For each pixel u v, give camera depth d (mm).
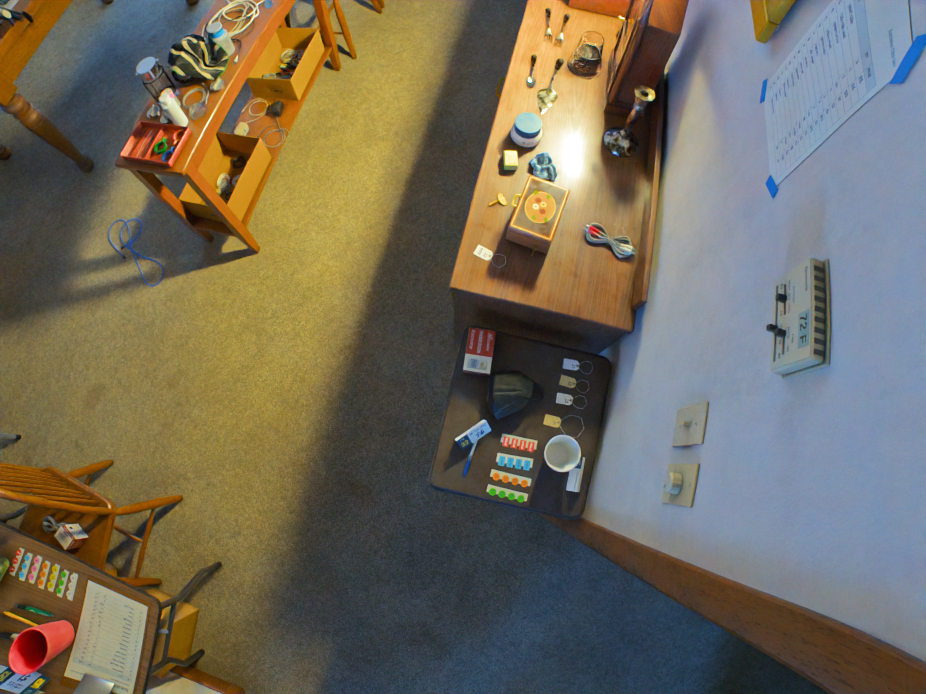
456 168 2237
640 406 1039
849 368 405
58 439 1873
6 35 1565
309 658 1686
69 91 2409
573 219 1227
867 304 392
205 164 1904
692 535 649
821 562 368
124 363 1975
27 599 1048
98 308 2042
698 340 813
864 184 415
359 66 2402
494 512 1858
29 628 949
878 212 389
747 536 510
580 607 1761
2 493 975
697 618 1740
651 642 1718
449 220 2167
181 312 2042
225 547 1794
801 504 428
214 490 1852
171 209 1786
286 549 1801
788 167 583
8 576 1062
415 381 1984
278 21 1666
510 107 1316
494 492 1209
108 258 2107
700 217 911
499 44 2456
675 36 1004
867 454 351
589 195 1247
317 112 2320
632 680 1674
